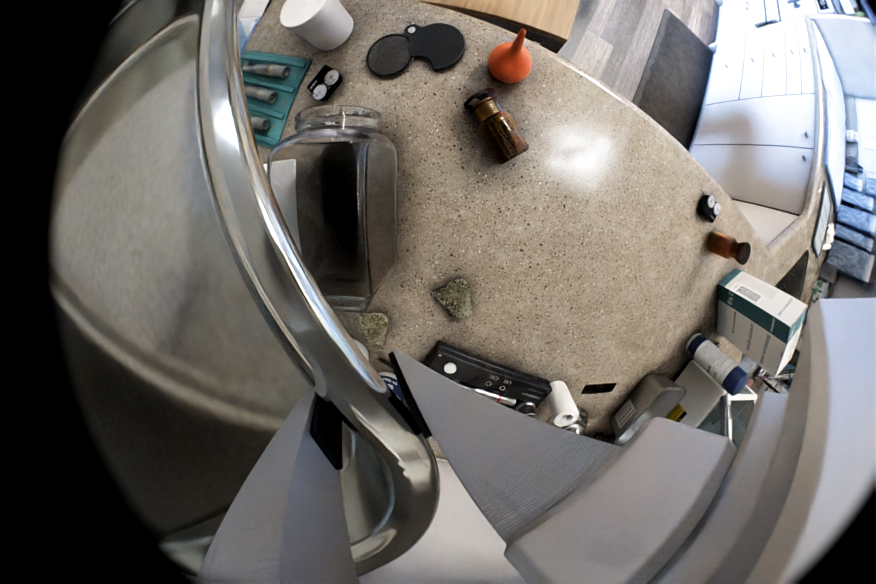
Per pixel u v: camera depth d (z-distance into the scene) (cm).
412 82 27.2
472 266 35.0
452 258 34.4
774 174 59.9
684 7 91.7
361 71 25.8
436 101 28.3
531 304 37.6
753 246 40.4
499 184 32.2
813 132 38.3
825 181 39.4
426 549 18.5
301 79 24.3
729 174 84.9
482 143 30.5
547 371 41.9
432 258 34.1
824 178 39.0
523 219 33.8
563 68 28.2
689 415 39.2
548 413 45.7
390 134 28.9
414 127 29.0
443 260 34.4
